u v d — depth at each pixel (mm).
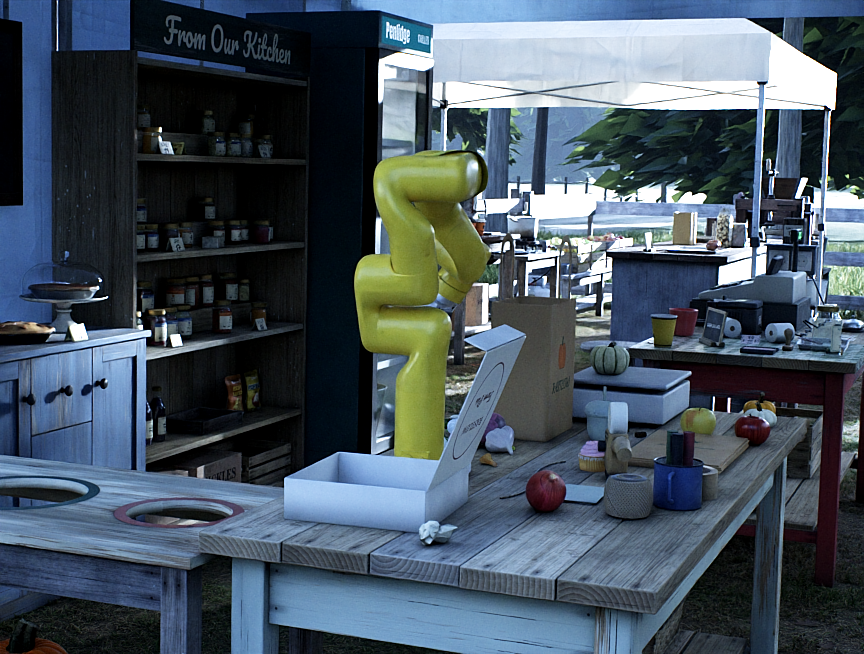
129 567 2378
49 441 4339
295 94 5974
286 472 6046
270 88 6015
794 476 5596
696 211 14900
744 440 3149
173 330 5280
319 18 5972
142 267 5463
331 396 6099
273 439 6151
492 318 3201
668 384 3377
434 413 2728
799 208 12138
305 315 6055
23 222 4889
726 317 5001
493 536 2343
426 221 2628
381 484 2632
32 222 4934
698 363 4932
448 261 2929
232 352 6142
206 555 2364
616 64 7829
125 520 2553
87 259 4906
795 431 3388
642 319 8146
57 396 4362
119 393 4684
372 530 2364
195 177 5779
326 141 6007
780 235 12697
